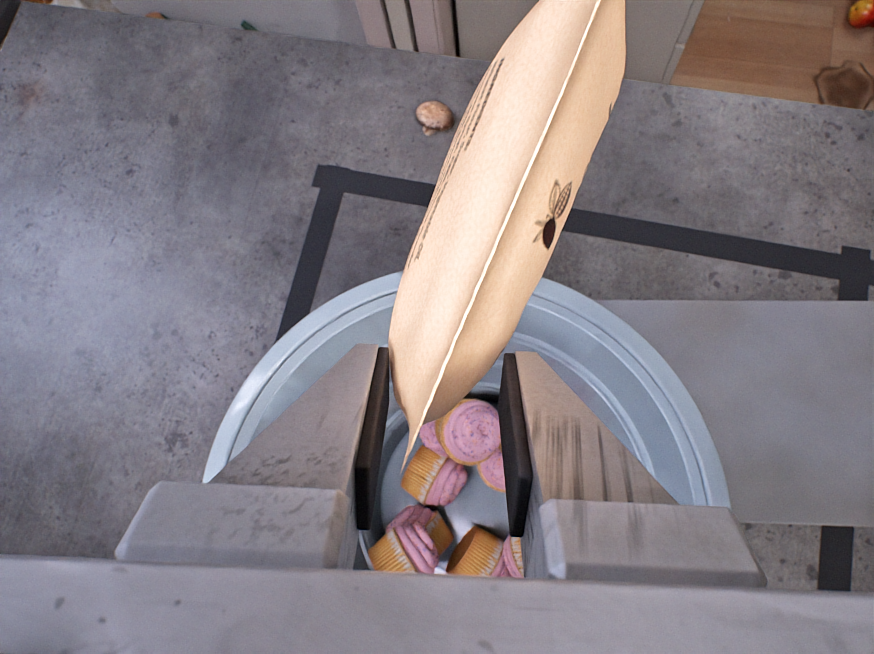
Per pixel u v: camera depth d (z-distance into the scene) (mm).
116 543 697
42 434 736
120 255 785
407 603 53
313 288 752
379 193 776
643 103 777
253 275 763
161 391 737
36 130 841
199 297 762
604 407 477
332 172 788
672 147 759
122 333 759
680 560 67
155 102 836
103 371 749
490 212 93
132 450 722
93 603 51
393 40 1250
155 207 797
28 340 767
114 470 718
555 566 67
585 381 472
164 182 805
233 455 396
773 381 678
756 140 752
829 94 1572
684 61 1629
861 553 634
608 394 458
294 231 773
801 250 715
